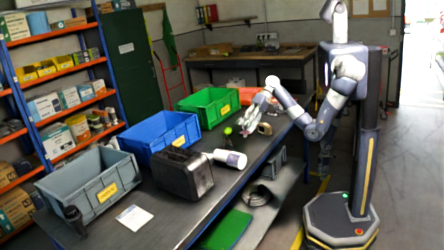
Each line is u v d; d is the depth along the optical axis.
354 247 1.539
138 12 3.110
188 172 1.079
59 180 1.223
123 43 2.999
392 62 3.450
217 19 4.622
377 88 1.286
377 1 3.224
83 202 1.062
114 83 2.936
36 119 2.262
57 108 2.425
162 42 4.139
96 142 3.045
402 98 3.947
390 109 3.649
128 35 3.040
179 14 4.370
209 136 1.717
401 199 2.049
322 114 1.205
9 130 2.188
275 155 2.210
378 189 2.218
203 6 4.455
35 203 2.339
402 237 1.712
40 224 1.109
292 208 2.203
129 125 3.220
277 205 1.913
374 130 1.365
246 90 2.404
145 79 3.346
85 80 3.143
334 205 1.800
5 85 2.301
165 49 4.212
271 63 3.711
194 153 1.183
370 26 3.418
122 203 1.195
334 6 1.197
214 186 1.228
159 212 1.109
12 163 2.337
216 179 1.277
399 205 1.995
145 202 1.183
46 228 1.077
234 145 1.561
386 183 2.267
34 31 2.170
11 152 2.487
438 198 1.960
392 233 1.764
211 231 1.727
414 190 2.109
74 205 0.964
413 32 9.982
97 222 1.089
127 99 3.150
